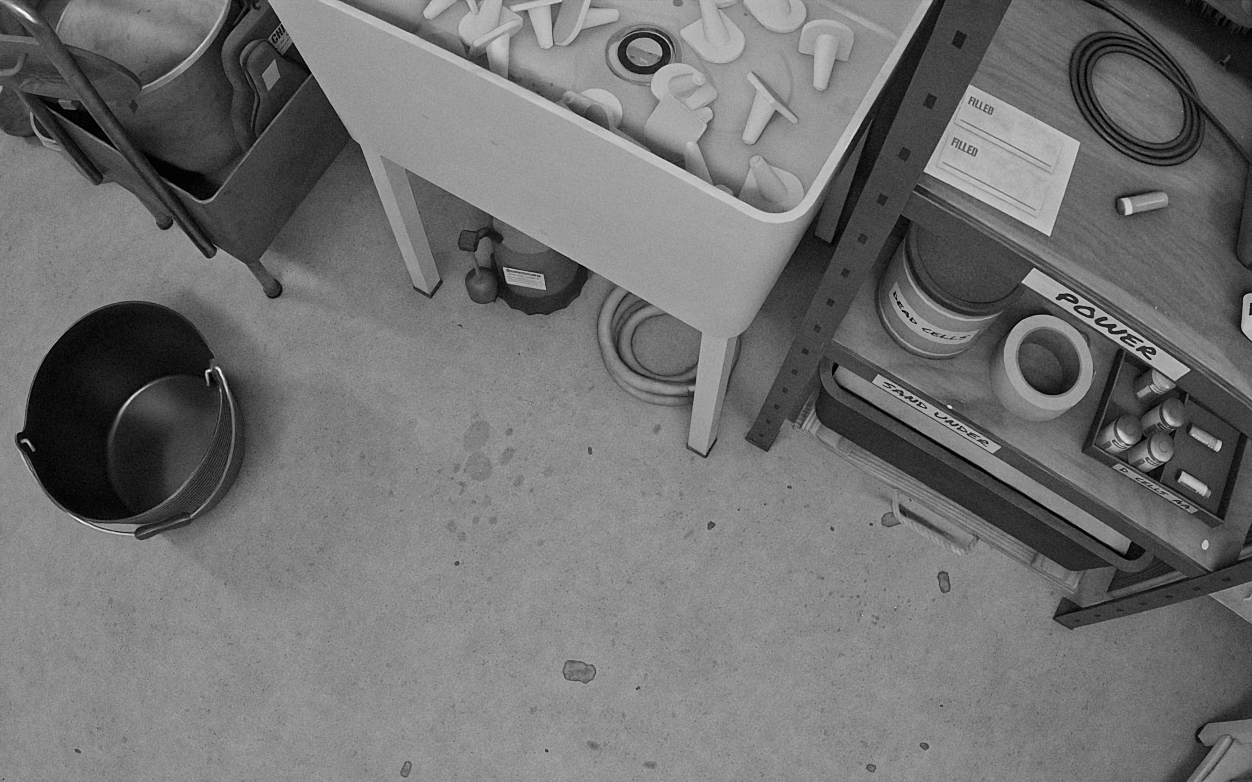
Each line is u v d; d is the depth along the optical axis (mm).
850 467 1608
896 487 1507
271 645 1531
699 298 1019
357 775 1477
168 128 1327
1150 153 797
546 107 810
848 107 1163
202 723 1495
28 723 1484
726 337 1105
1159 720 1484
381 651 1531
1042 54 830
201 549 1572
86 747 1477
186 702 1504
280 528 1582
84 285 1701
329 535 1580
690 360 1657
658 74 1164
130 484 1596
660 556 1571
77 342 1468
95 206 1745
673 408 1635
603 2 1204
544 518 1587
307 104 1341
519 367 1654
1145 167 800
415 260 1545
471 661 1527
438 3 1176
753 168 1081
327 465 1611
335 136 1457
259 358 1660
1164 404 1049
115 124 1092
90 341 1485
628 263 1043
